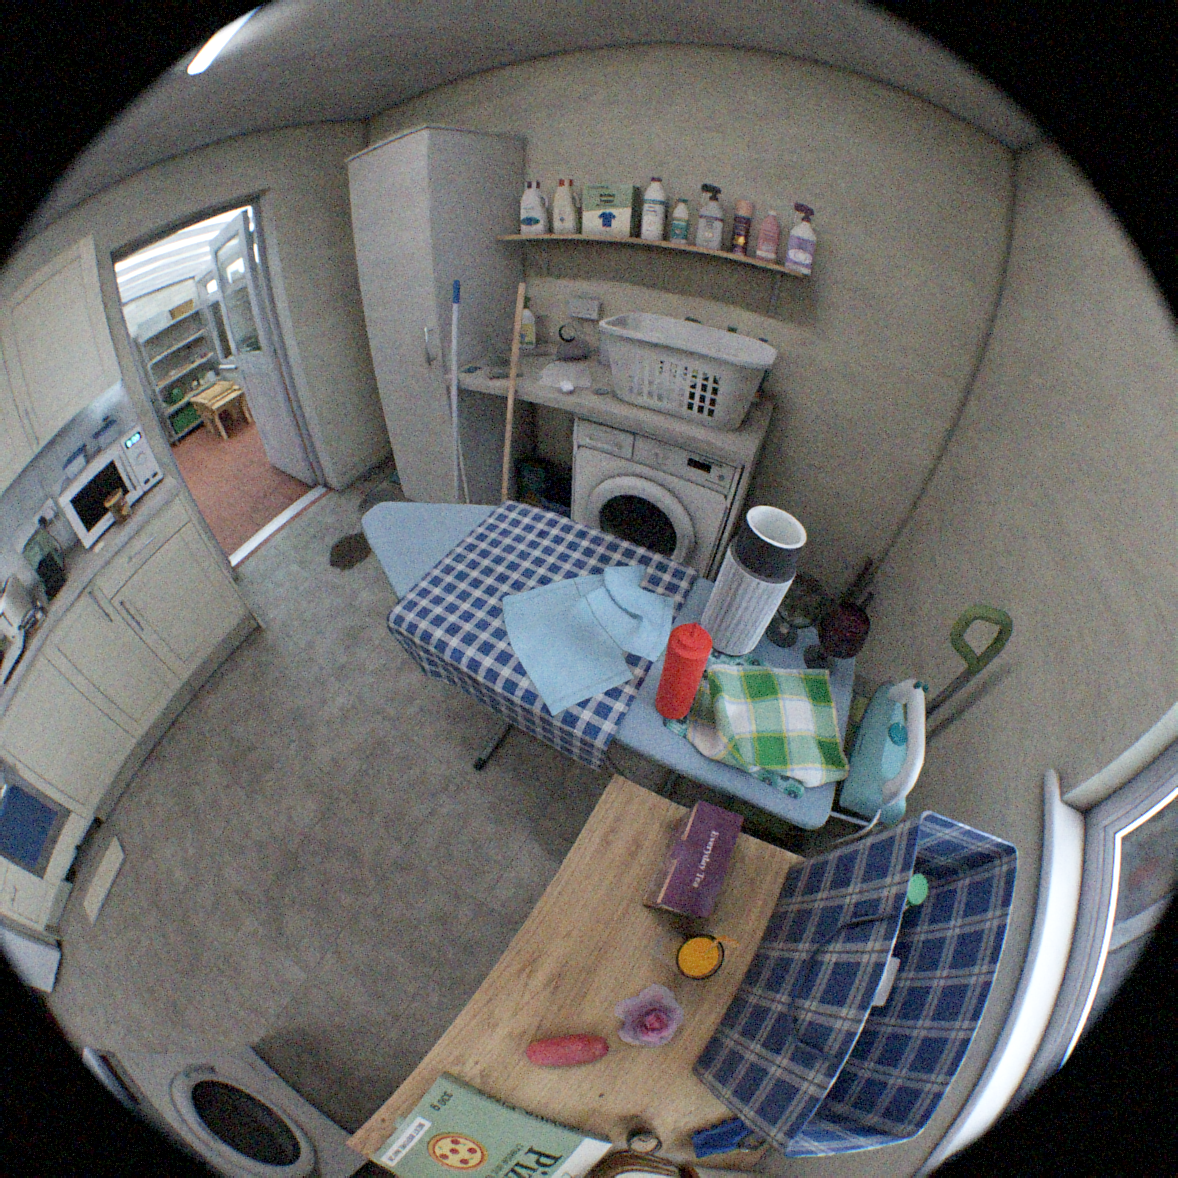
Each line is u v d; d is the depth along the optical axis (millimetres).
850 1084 190
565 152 1026
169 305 2502
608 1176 161
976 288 642
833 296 1033
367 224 1077
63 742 684
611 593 742
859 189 666
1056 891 173
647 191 977
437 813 1283
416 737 1462
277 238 1177
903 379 1078
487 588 767
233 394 3144
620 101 760
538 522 884
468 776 1379
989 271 554
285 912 957
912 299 852
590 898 534
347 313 1854
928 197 517
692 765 561
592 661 669
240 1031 558
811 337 1194
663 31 363
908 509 1389
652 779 1392
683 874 450
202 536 1257
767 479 1715
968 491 901
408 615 718
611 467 1437
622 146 934
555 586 772
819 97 428
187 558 1223
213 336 3324
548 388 1357
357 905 1034
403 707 1539
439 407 1643
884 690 604
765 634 714
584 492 1581
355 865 1125
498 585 772
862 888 325
